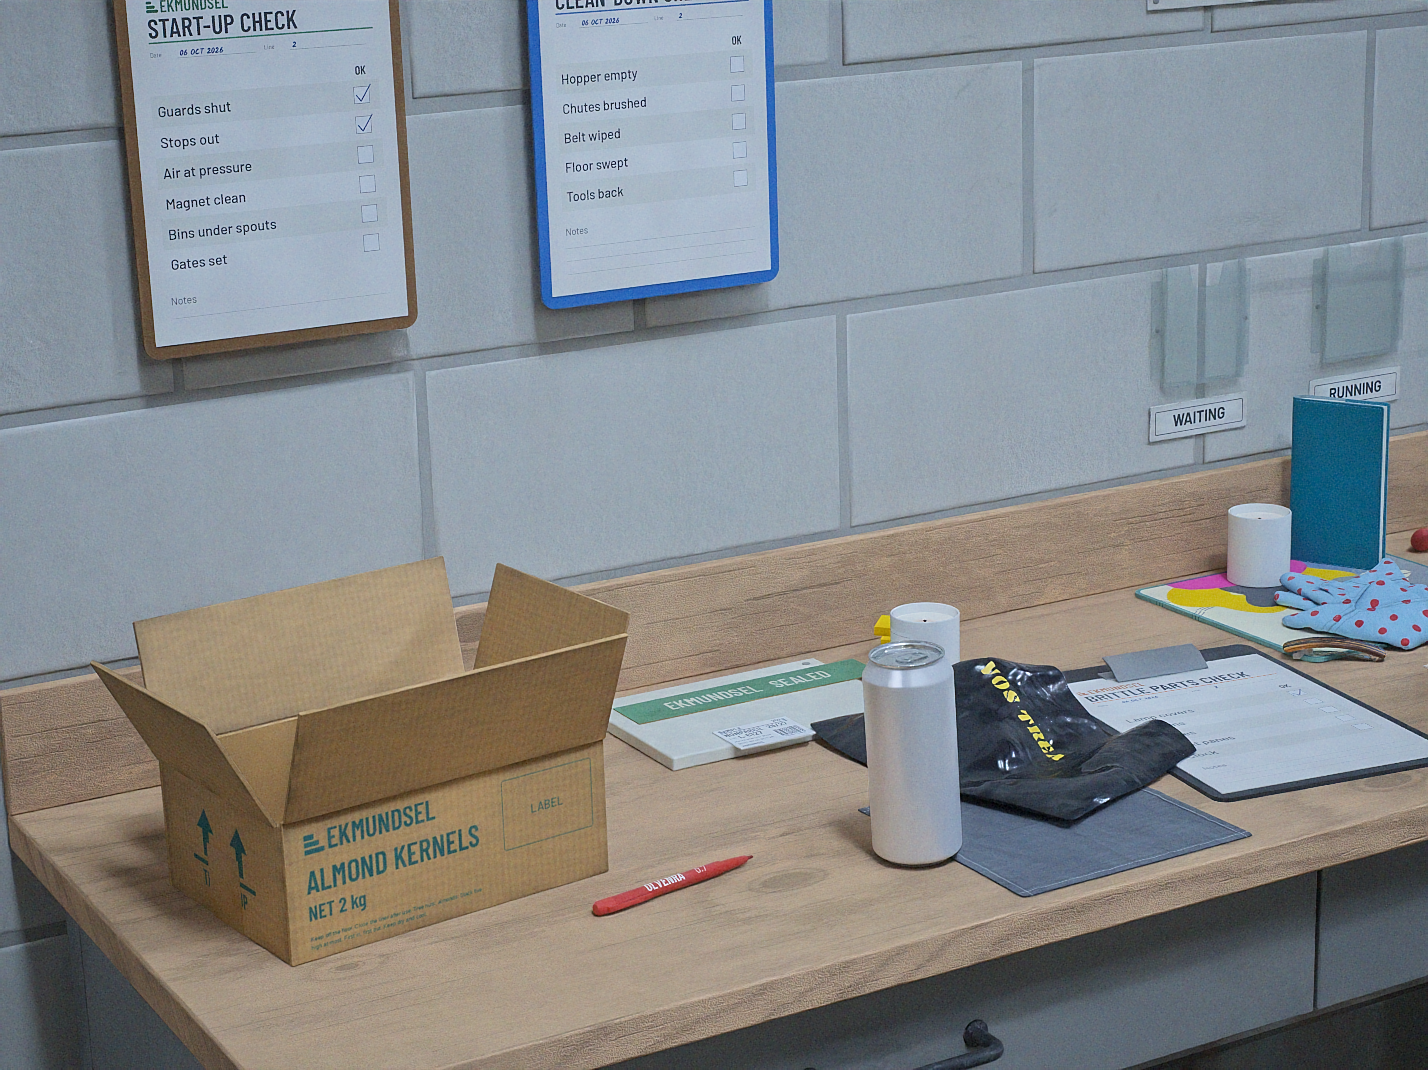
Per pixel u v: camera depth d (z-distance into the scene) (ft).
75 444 6.976
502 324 7.498
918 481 8.305
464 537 7.585
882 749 6.448
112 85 6.824
